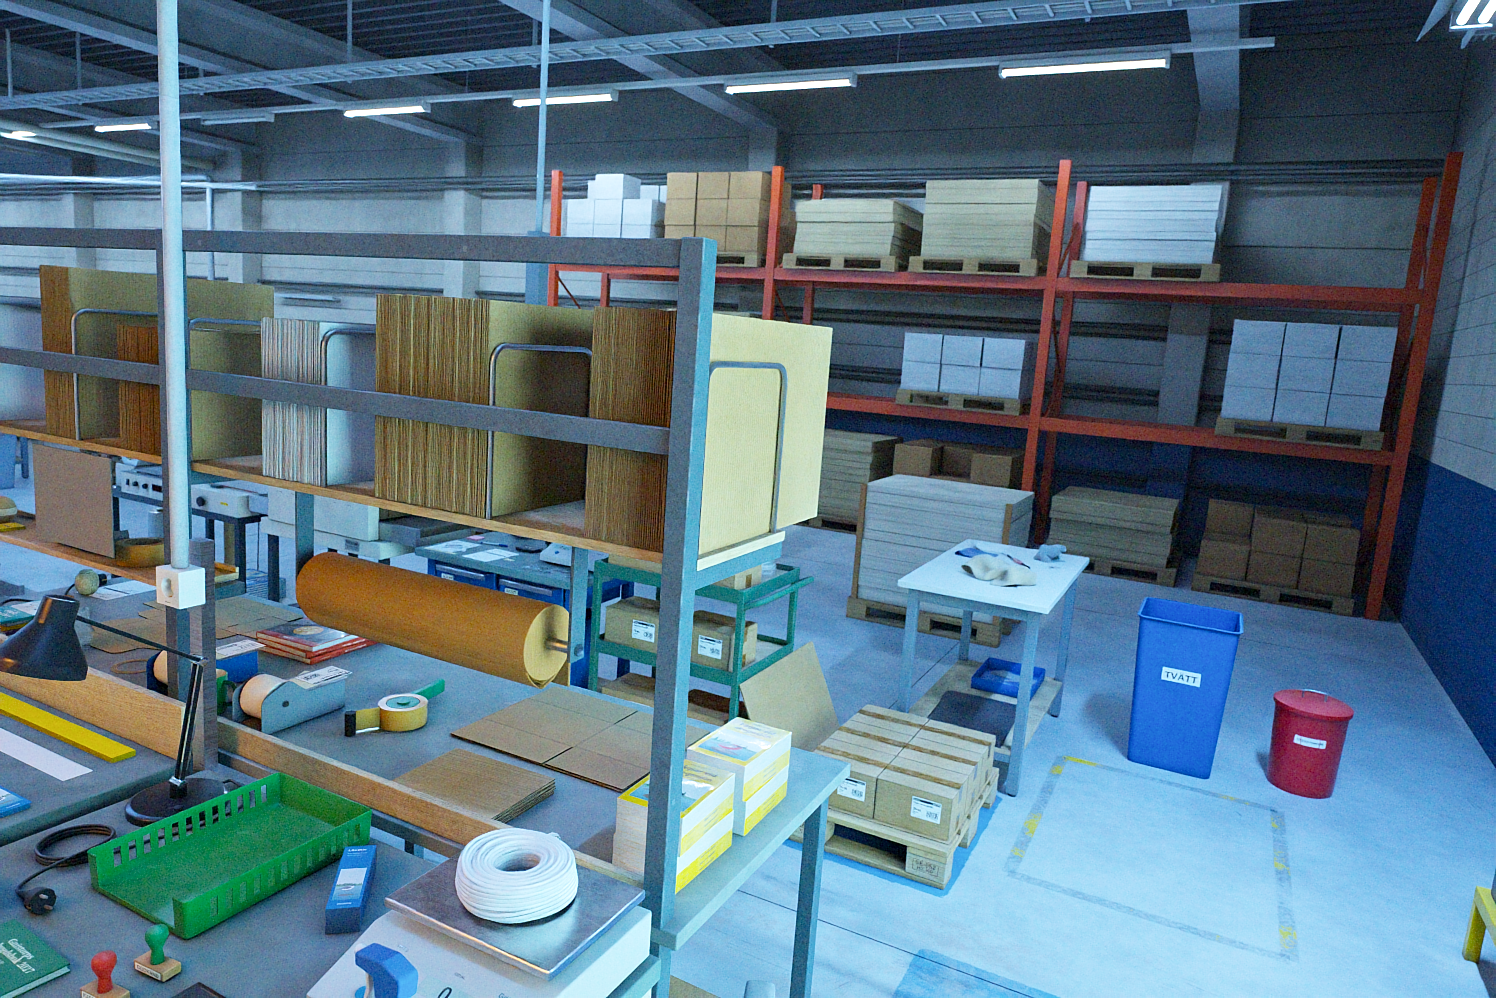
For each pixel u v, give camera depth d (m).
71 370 2.129
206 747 1.942
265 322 1.868
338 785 1.859
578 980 1.261
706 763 1.837
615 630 3.923
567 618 1.767
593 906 1.362
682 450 1.401
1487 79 7.375
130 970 1.336
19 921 1.423
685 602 1.441
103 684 2.053
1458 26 3.000
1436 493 6.966
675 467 1.410
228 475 1.963
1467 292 6.944
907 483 6.606
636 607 3.944
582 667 4.275
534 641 1.689
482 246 1.540
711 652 3.716
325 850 1.611
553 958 1.244
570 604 1.670
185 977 1.330
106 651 2.521
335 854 1.633
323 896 1.537
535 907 1.310
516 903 1.298
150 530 5.562
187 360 1.976
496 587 4.201
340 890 1.486
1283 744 4.291
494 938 1.276
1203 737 4.327
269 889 1.522
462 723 2.237
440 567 4.279
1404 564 7.712
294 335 1.830
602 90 9.227
